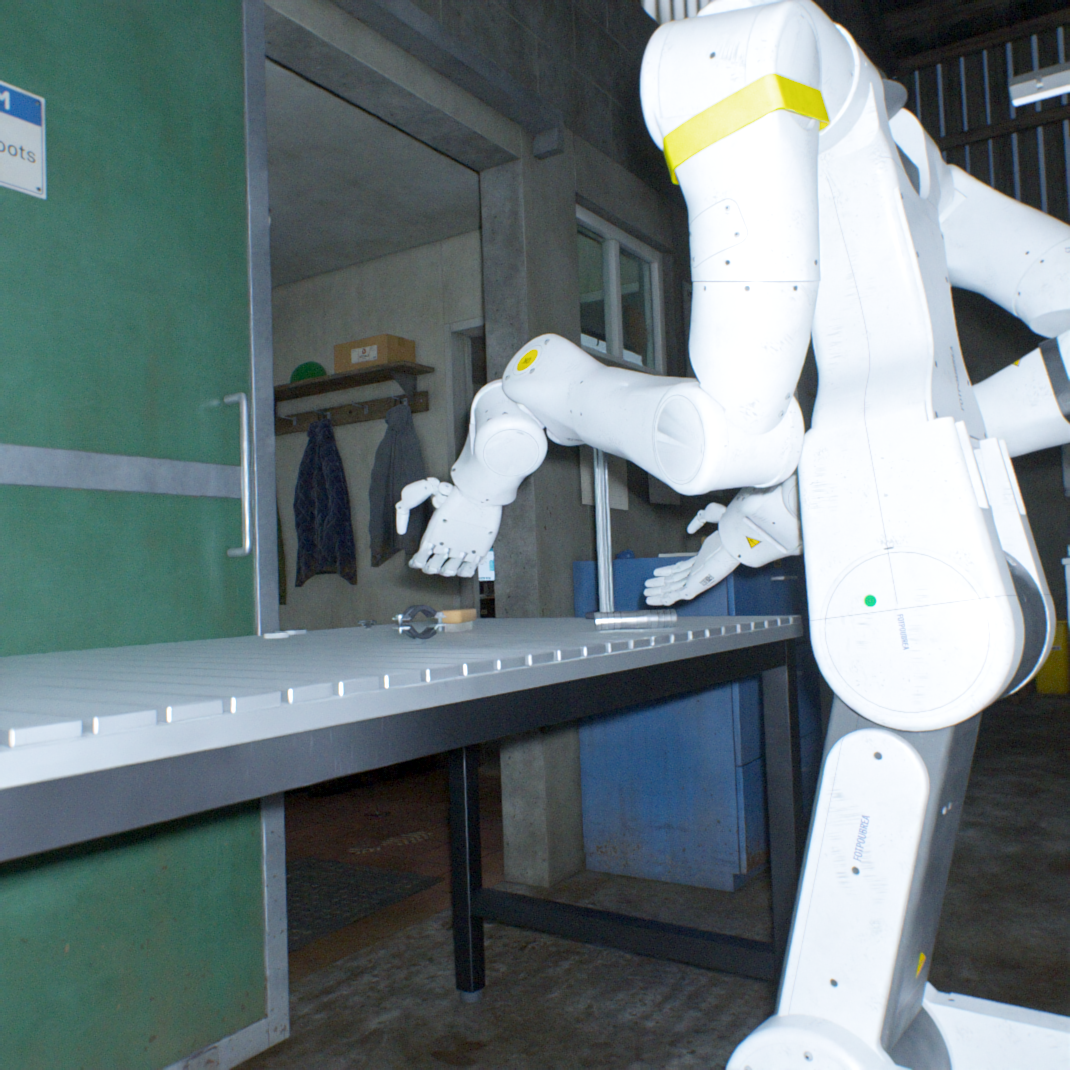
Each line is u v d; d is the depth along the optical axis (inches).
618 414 33.57
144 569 63.95
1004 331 263.15
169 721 25.92
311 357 196.75
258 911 70.13
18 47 58.78
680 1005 75.57
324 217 165.57
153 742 25.48
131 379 63.94
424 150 141.42
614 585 110.11
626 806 108.77
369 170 147.52
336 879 110.82
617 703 45.31
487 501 42.27
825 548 31.42
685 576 51.05
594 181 123.09
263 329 73.17
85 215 61.84
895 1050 32.20
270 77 119.68
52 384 59.38
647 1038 70.39
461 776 78.17
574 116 119.57
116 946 60.81
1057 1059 33.00
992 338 264.76
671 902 99.42
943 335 32.79
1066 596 253.92
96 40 63.19
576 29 121.23
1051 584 255.87
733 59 25.88
